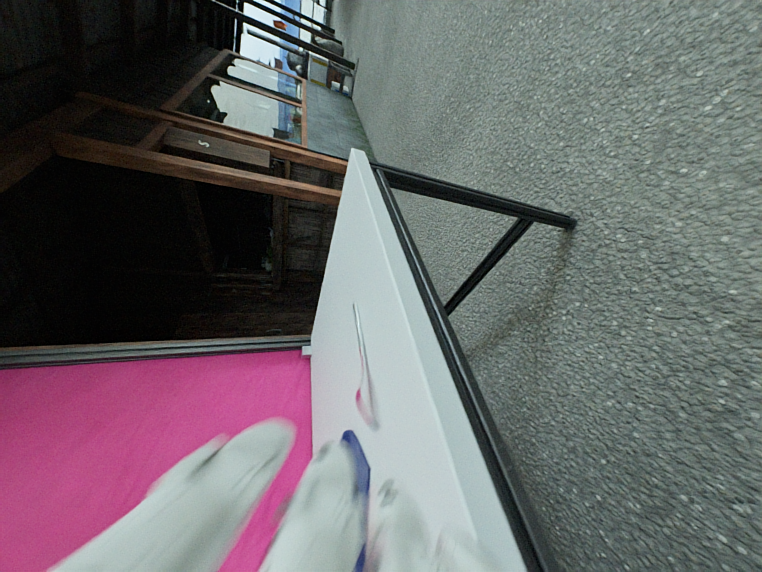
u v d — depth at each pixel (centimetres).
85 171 203.1
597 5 75.7
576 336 76.6
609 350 68.6
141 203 232.8
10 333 190.1
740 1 51.0
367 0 341.6
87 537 55.2
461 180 132.4
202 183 461.0
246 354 92.9
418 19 190.4
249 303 319.3
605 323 69.8
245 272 331.7
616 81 70.2
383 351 27.5
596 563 69.0
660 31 62.1
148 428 70.0
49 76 151.3
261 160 199.3
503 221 105.0
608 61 72.2
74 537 54.7
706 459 52.2
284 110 401.6
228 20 514.4
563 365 79.7
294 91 335.0
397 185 51.9
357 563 26.6
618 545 64.8
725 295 51.0
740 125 50.3
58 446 62.2
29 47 140.9
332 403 53.1
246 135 210.1
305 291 362.8
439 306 27.2
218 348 86.3
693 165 55.9
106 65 206.8
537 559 15.2
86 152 140.5
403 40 216.0
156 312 349.5
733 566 48.5
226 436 75.0
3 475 56.7
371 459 29.3
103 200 223.3
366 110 318.3
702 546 52.1
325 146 248.7
